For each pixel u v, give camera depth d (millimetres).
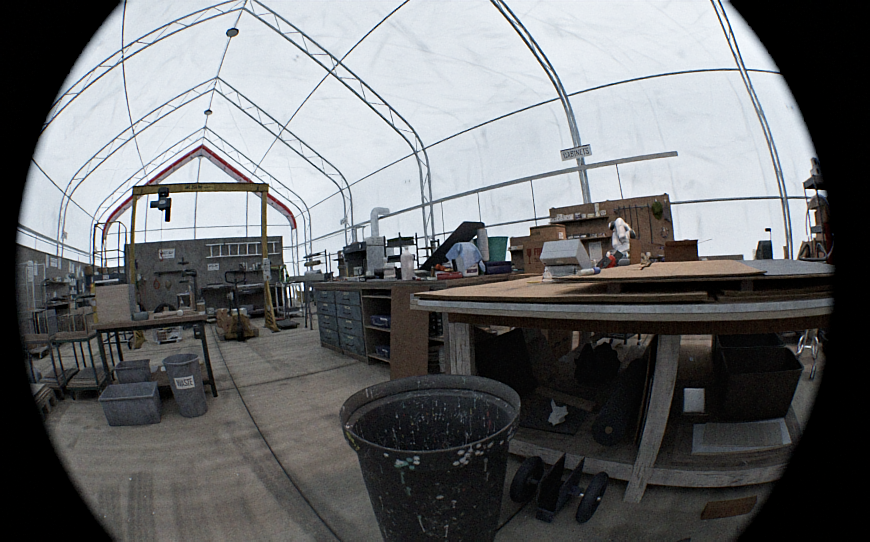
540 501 911
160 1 1750
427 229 7532
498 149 5838
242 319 4781
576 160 4373
